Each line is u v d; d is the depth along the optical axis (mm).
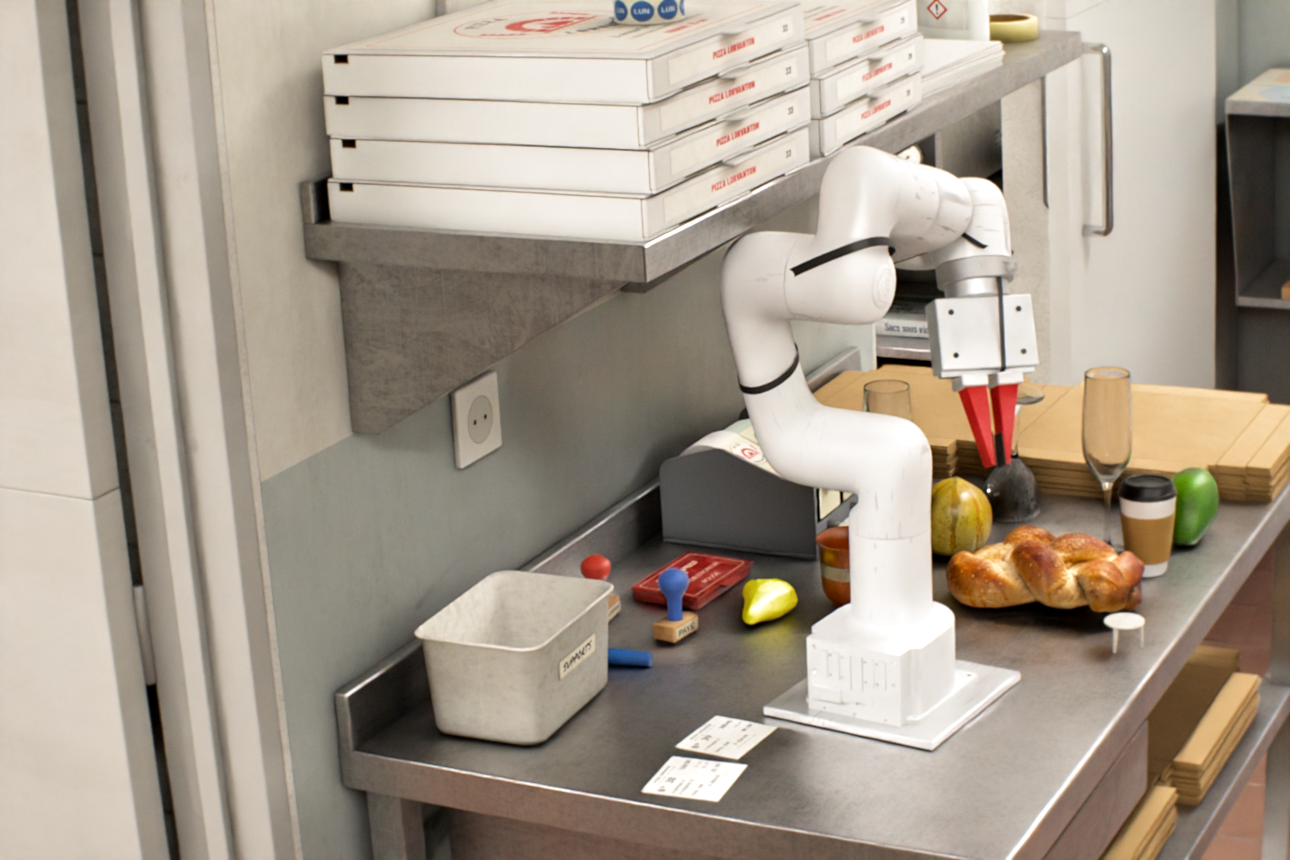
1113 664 2524
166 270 2209
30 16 2135
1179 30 4752
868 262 2260
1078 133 4220
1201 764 2952
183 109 2149
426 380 2354
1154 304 4736
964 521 2818
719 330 3134
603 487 2892
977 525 2829
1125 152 4481
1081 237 4281
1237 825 4092
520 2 2505
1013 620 2656
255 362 2263
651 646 2646
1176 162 4801
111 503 2286
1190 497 2824
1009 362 2454
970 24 3018
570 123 2165
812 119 2473
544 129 2179
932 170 2368
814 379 3369
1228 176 5390
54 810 2406
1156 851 2836
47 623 2334
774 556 2888
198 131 2157
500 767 2373
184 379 2235
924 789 2274
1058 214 4221
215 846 2370
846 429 2393
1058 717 2408
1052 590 2630
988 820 2205
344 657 2436
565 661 2433
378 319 2360
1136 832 2790
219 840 2365
